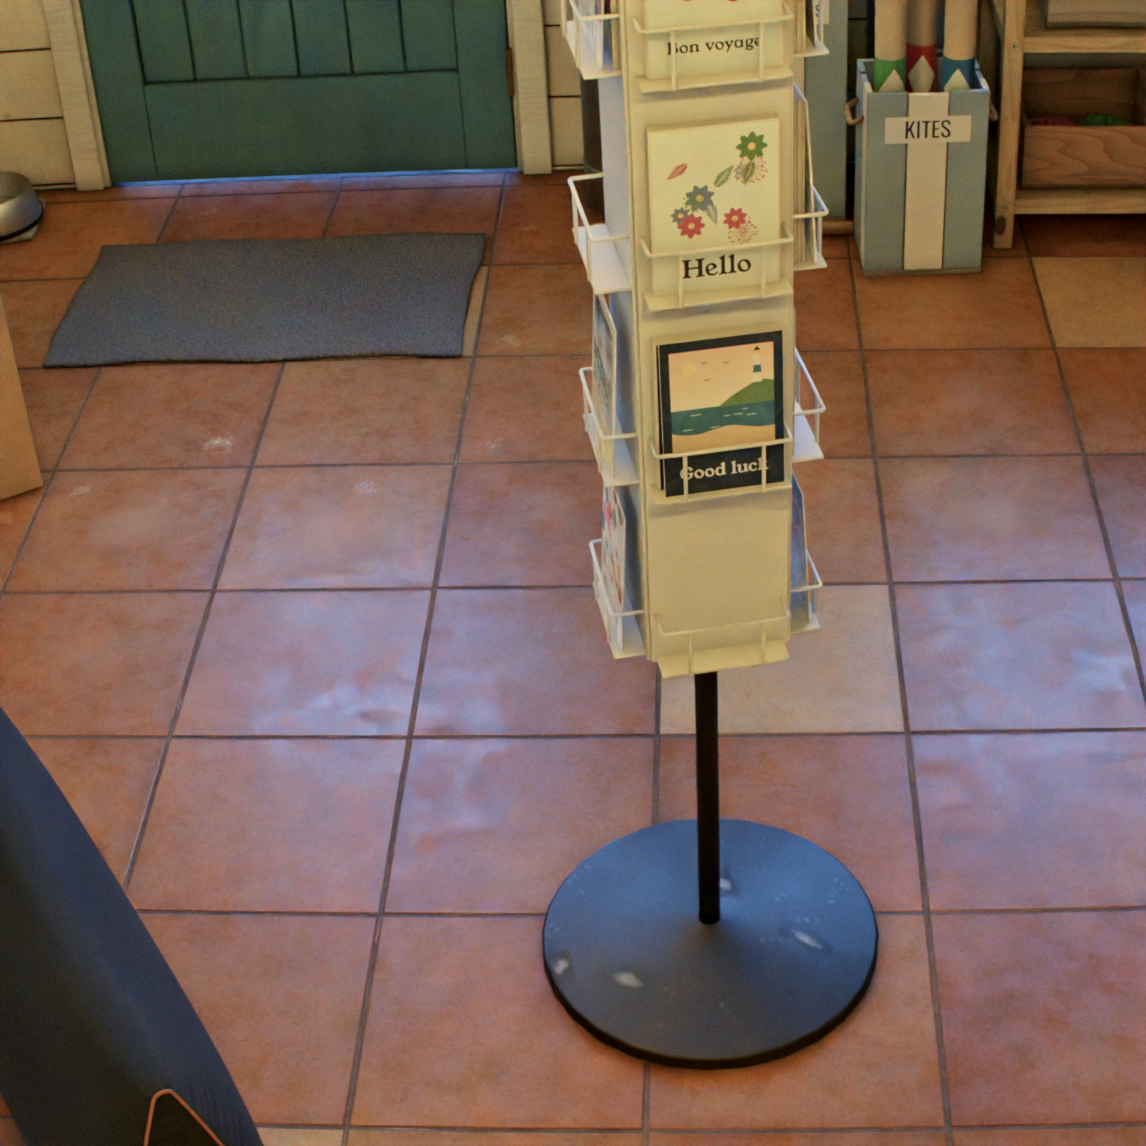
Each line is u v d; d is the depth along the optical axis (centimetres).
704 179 183.0
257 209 416.4
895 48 357.0
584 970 245.3
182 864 266.2
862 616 300.3
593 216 405.5
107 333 377.8
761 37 173.8
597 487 330.2
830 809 268.4
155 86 415.7
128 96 417.2
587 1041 239.2
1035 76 398.7
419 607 307.6
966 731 279.2
